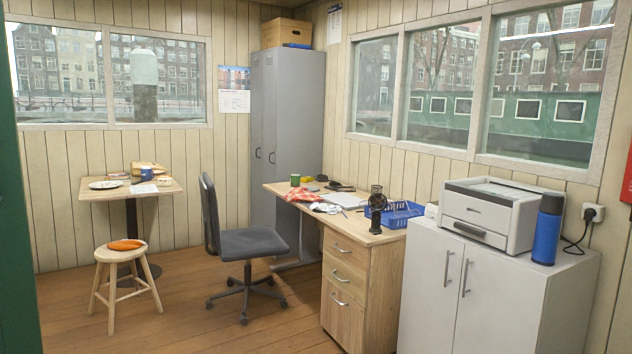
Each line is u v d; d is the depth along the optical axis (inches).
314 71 118.98
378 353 76.78
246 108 134.02
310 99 120.03
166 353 77.94
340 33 112.77
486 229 57.55
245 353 78.83
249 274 97.00
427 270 66.60
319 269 118.78
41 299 96.11
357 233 73.37
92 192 94.18
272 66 115.32
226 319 90.51
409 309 71.29
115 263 83.64
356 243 72.98
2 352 63.91
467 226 59.22
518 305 52.18
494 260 54.95
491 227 56.48
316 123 122.89
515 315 52.67
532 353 50.90
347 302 77.02
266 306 96.75
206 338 83.20
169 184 103.16
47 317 88.67
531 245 56.27
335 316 81.64
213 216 82.84
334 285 81.14
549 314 50.78
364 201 93.55
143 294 100.29
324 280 84.76
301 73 116.62
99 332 83.89
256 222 136.51
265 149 124.56
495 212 55.74
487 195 56.79
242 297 100.68
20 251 62.45
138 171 112.08
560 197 49.66
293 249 127.02
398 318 78.21
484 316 57.06
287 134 117.84
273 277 112.40
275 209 120.66
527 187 62.95
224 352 78.90
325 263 83.86
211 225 83.51
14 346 64.42
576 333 57.30
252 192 138.05
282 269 116.64
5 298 62.51
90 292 100.30
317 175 118.71
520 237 54.06
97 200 89.74
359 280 72.93
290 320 91.08
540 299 49.46
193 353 78.25
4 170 59.41
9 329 63.59
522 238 54.42
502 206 54.73
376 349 76.21
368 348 74.84
